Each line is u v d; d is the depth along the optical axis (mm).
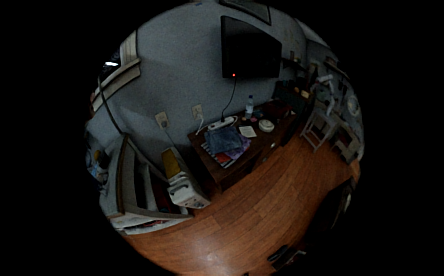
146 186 390
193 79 463
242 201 844
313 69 1054
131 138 396
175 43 248
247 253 397
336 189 394
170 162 493
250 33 293
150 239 365
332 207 259
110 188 108
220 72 527
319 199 613
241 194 900
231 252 425
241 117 799
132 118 348
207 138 530
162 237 455
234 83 650
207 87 553
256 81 761
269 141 597
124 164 247
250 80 715
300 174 965
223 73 449
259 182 981
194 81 476
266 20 241
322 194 641
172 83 404
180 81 425
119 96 220
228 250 447
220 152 461
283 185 910
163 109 463
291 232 461
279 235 485
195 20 174
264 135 639
